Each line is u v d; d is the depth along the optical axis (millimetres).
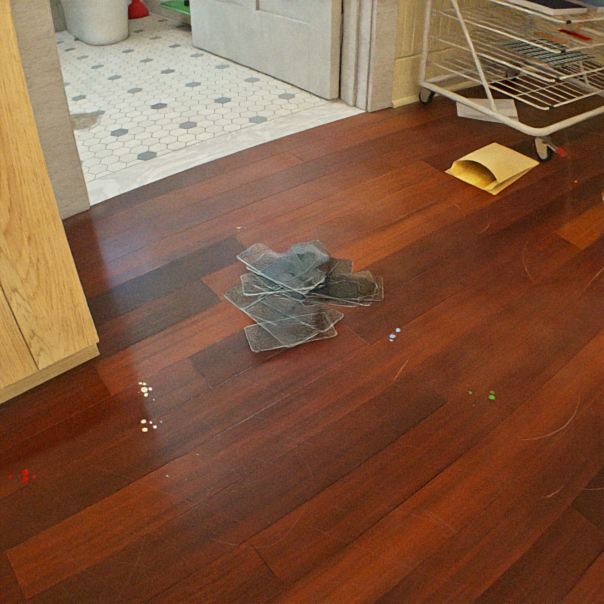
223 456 789
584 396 863
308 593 638
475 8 1586
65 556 659
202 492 744
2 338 714
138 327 982
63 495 728
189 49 2223
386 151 1484
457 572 654
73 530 689
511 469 767
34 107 1048
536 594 623
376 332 976
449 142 1540
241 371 909
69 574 640
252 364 921
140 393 871
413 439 811
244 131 1574
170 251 1147
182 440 807
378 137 1550
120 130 1606
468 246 1166
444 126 1623
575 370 906
